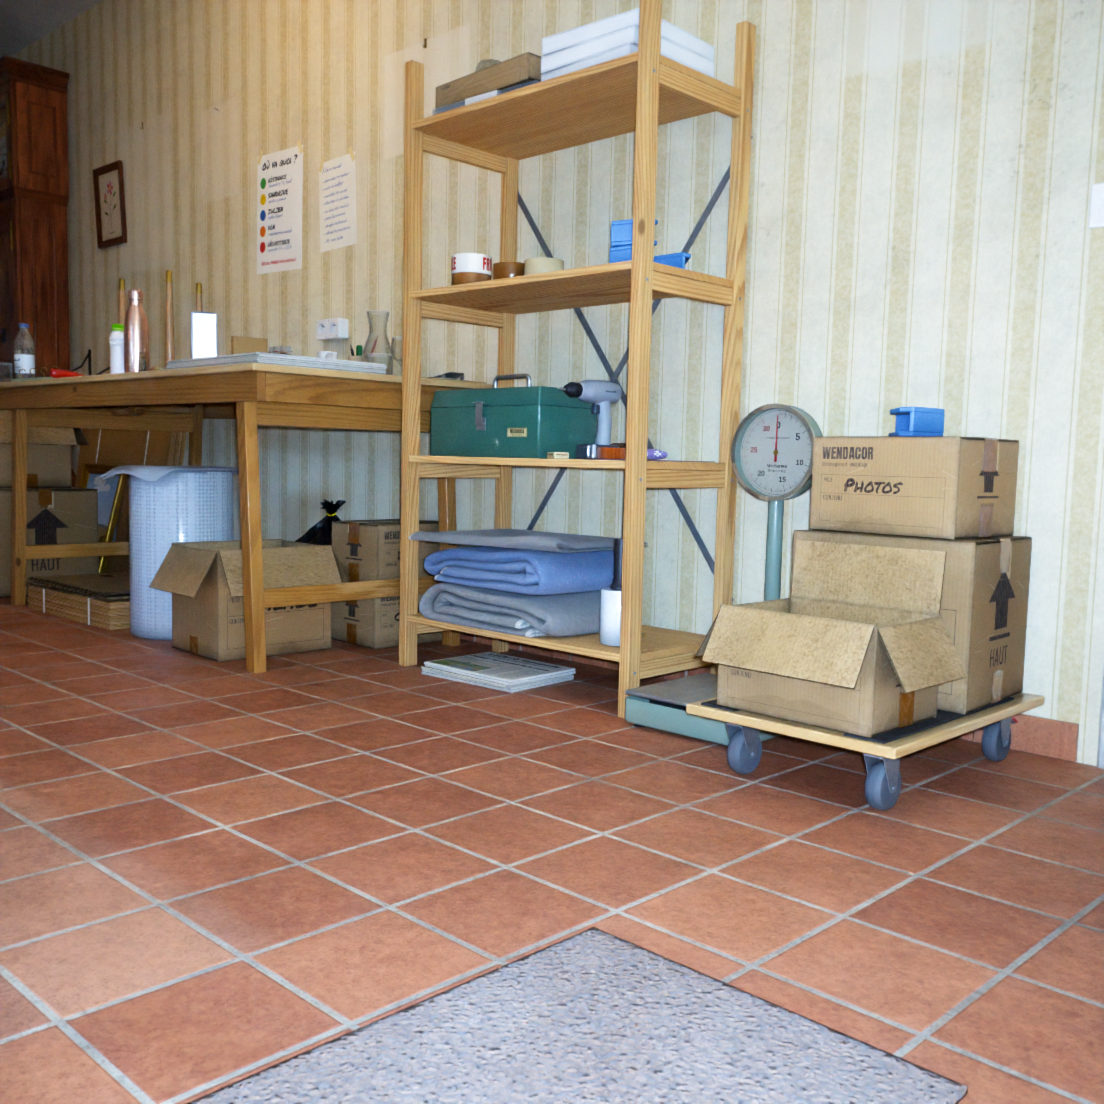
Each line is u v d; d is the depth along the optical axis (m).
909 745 1.718
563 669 2.781
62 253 5.151
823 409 2.480
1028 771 2.060
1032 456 2.166
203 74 4.294
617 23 2.367
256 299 4.112
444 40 3.310
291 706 2.436
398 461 3.565
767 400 2.581
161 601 3.226
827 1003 1.154
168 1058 1.022
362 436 3.695
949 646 1.835
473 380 3.294
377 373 2.914
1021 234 2.161
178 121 4.448
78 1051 1.031
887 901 1.427
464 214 3.286
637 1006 1.118
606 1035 1.061
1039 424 2.154
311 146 3.816
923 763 2.095
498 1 3.142
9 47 5.461
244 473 2.774
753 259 2.590
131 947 1.246
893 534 2.005
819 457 2.115
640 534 2.367
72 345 5.262
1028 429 2.169
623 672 2.385
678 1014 1.105
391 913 1.351
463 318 2.974
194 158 4.376
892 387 2.362
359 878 1.459
